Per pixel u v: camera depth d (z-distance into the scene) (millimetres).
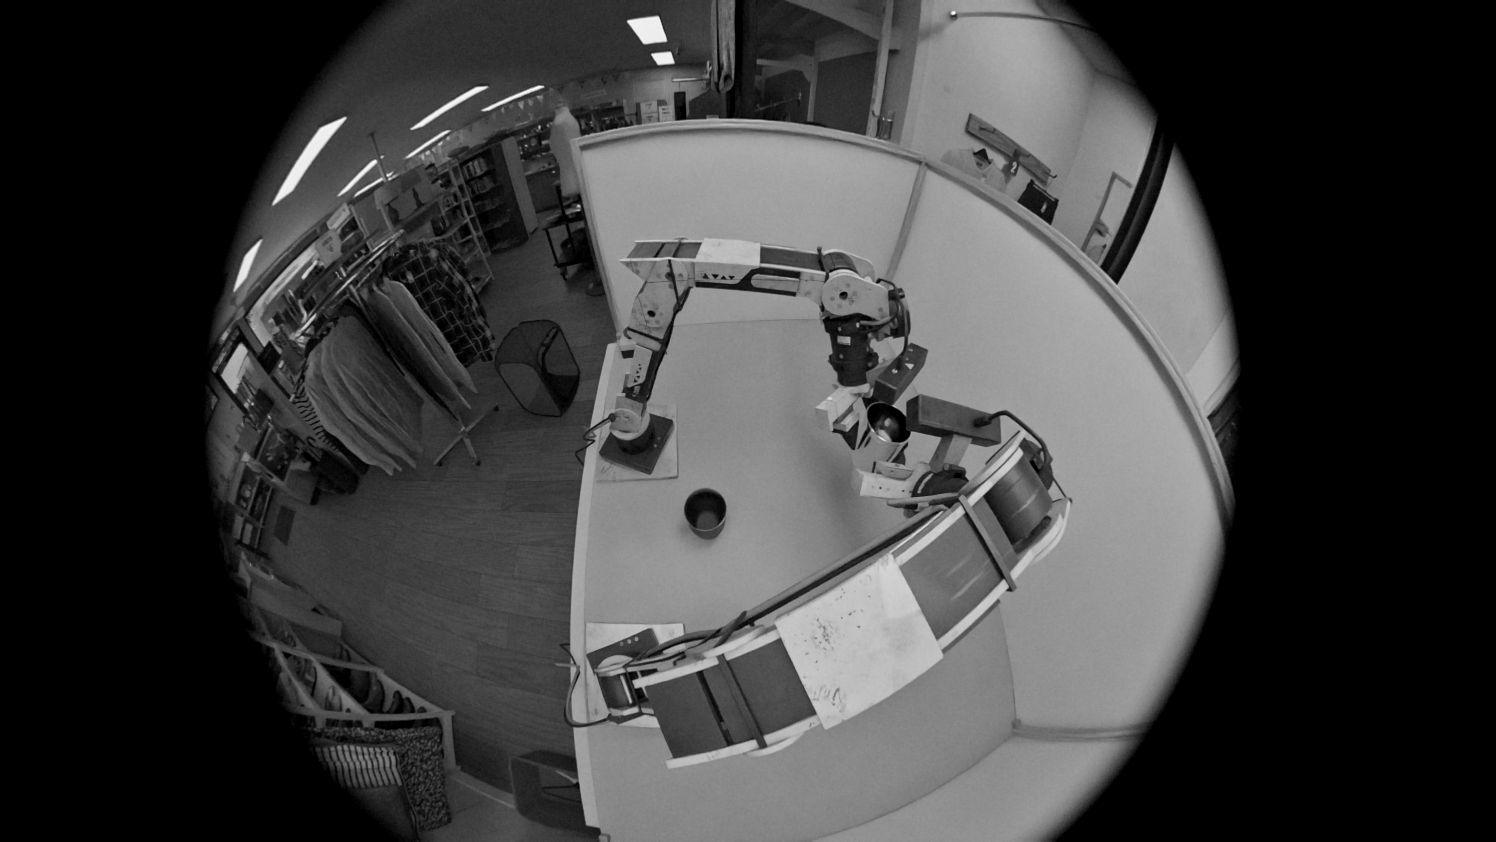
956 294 588
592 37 1362
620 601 506
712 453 701
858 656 117
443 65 630
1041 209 735
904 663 108
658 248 339
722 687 128
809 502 629
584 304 2472
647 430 641
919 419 240
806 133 531
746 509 623
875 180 617
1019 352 423
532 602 1115
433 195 1743
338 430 571
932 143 706
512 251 3551
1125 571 144
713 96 1466
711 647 148
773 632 137
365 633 712
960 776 218
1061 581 284
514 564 1212
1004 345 463
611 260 759
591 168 549
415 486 1393
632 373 470
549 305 2508
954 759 254
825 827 220
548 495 1446
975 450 578
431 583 1058
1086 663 155
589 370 1980
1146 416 141
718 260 313
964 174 426
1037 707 218
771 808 263
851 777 287
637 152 541
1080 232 646
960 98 525
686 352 898
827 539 580
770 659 131
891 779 266
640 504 627
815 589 522
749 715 113
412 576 1049
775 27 697
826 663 120
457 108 1727
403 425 880
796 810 255
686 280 331
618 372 853
